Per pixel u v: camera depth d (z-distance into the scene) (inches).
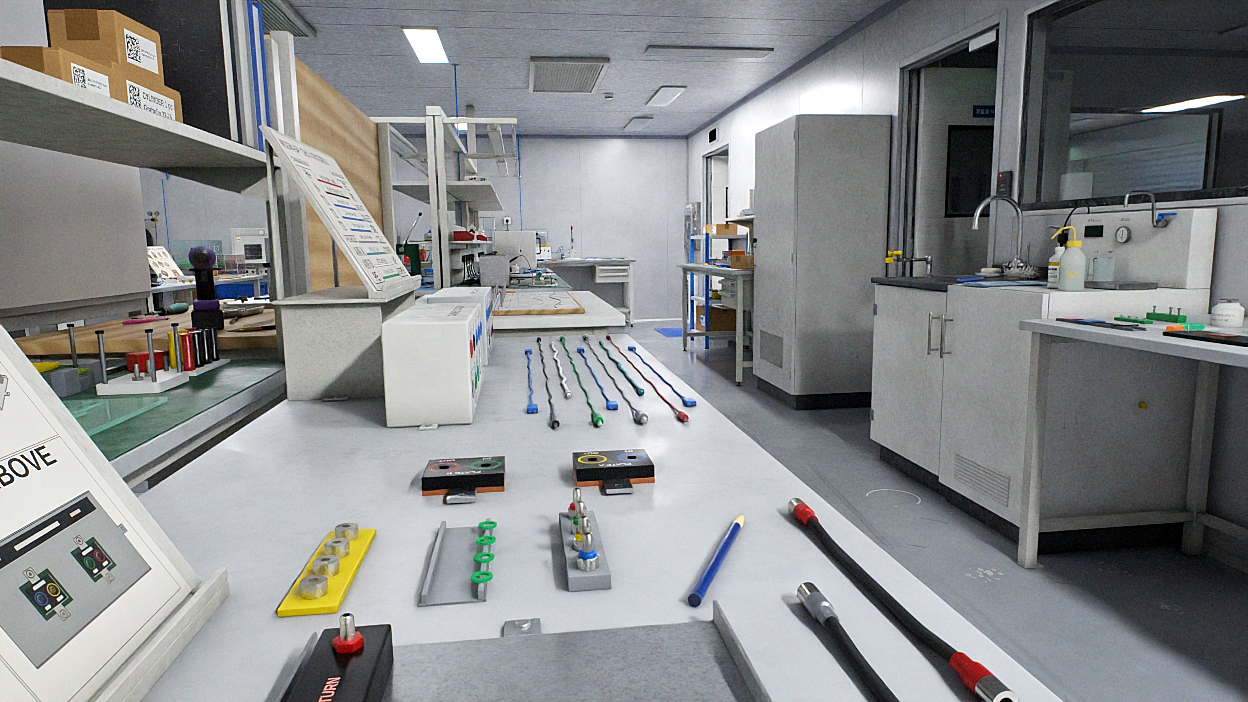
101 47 46.30
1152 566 97.16
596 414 43.31
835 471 138.88
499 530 27.31
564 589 22.58
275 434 41.80
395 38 204.48
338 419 45.22
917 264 182.31
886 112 184.98
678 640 19.29
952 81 177.25
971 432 112.42
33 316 78.76
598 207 398.49
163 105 50.36
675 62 236.27
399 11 180.98
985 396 108.70
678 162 401.05
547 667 18.15
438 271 174.41
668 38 208.32
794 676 17.91
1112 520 98.01
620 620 20.68
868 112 194.42
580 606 21.51
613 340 80.06
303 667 17.65
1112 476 100.96
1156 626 82.24
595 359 67.15
